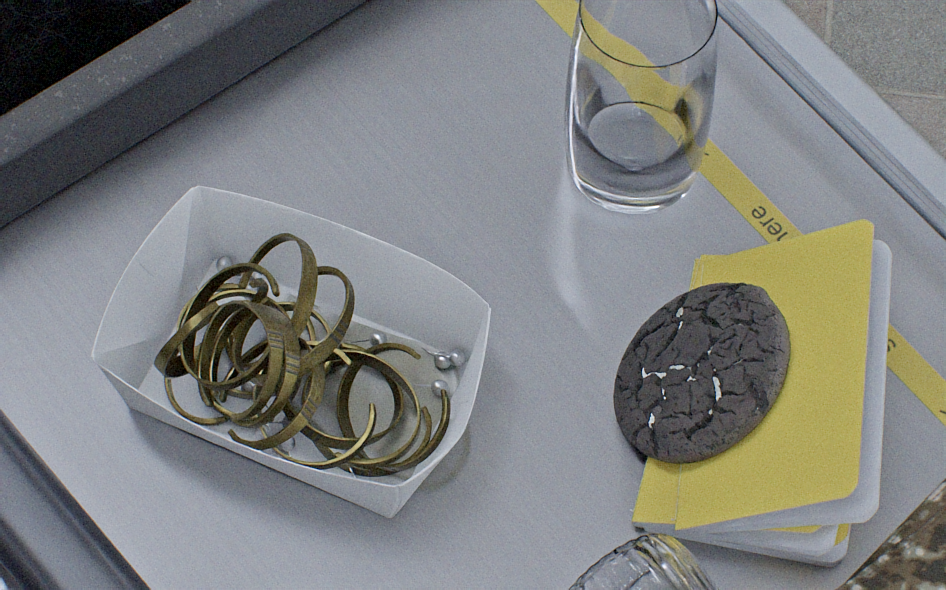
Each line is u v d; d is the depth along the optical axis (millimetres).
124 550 1004
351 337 1056
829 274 1008
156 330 1045
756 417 981
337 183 1100
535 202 1094
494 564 1001
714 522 975
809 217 1090
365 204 1094
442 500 1016
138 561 1002
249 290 1043
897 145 1085
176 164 1105
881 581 977
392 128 1115
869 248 1002
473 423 1035
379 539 1007
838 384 972
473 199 1095
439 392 1035
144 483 1020
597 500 1016
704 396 992
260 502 1016
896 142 1086
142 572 999
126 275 1022
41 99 1063
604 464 1025
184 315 1040
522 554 1003
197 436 1032
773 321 999
